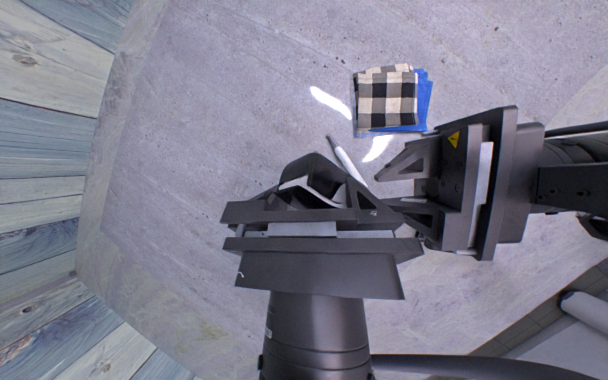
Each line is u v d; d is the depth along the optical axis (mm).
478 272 296
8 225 308
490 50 215
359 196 114
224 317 435
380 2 226
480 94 232
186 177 353
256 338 434
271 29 260
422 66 238
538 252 267
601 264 966
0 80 209
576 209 58
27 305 407
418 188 141
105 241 457
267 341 63
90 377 387
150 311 496
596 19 183
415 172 112
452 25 217
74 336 428
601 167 50
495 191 78
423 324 341
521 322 1173
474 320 320
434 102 246
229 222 89
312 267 67
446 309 324
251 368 475
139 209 399
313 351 52
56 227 408
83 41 261
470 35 215
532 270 276
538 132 67
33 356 352
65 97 287
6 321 364
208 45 282
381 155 279
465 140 78
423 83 239
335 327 56
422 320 340
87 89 312
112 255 466
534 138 68
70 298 488
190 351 510
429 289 320
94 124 364
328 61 259
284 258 72
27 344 359
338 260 66
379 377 392
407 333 353
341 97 268
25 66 221
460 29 216
